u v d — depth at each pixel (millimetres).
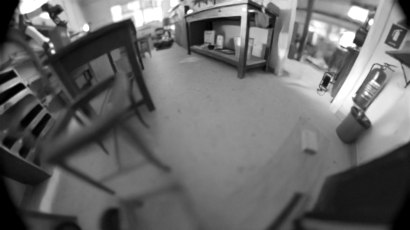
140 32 3135
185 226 296
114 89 269
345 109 609
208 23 1887
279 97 963
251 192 404
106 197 317
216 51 1583
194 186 453
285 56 1170
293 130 651
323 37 3606
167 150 603
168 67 1619
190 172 509
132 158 540
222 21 1692
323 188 295
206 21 1764
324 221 125
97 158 487
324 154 456
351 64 464
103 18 1826
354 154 330
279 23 920
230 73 1338
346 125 449
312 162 445
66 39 191
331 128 613
